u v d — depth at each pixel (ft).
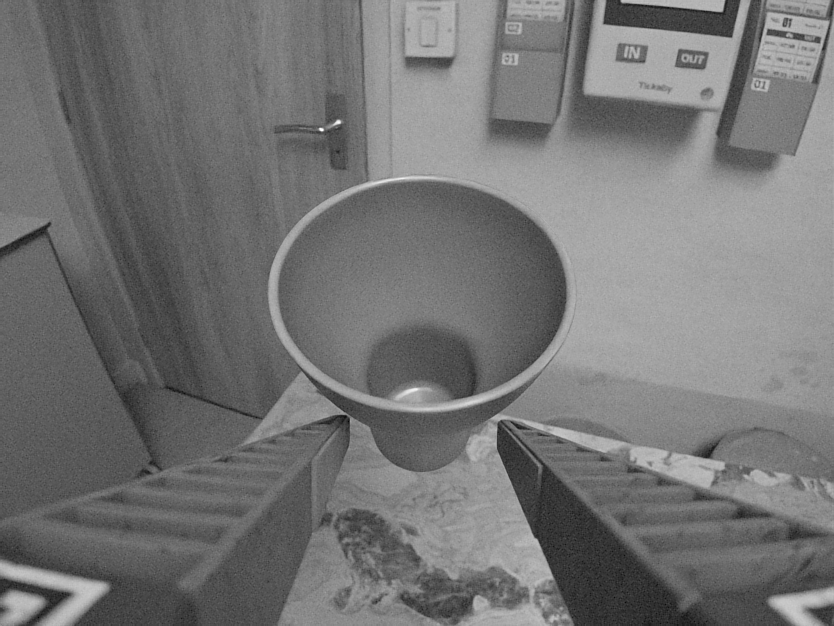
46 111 3.855
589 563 0.234
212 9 2.864
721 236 2.587
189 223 3.981
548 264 0.491
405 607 1.386
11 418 2.894
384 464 1.859
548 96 2.317
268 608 0.229
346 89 2.886
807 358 2.768
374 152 3.006
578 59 2.366
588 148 2.596
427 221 0.584
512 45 2.270
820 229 2.359
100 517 0.210
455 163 2.911
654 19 1.829
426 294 0.644
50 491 3.257
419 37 2.465
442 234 0.593
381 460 1.876
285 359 4.518
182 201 3.870
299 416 2.074
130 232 4.324
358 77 2.819
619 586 0.196
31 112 3.855
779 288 2.614
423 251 0.611
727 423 3.236
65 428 3.363
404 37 2.597
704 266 2.714
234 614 0.182
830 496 1.640
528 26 2.198
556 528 0.295
